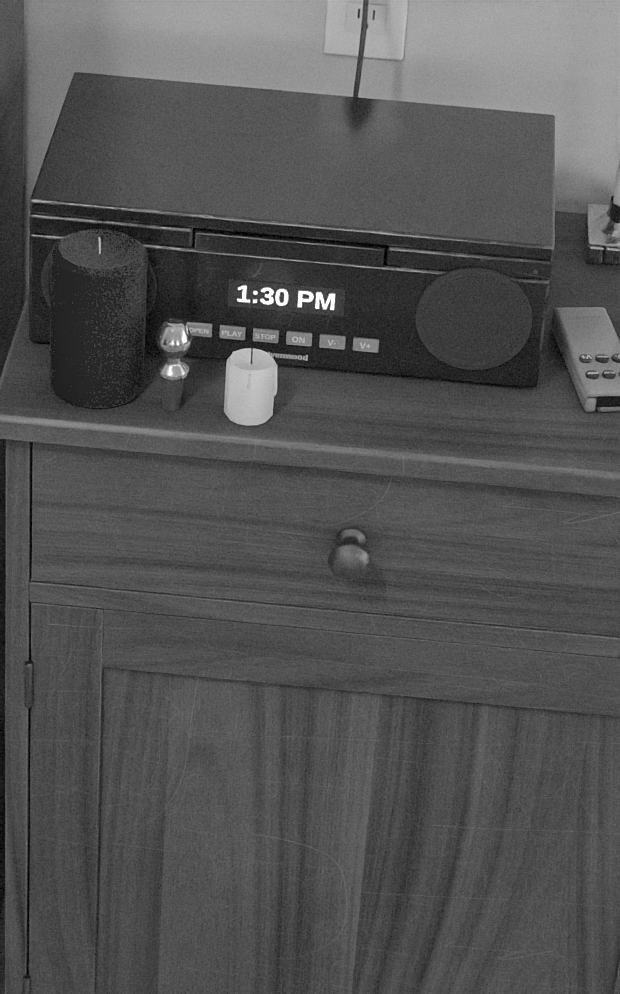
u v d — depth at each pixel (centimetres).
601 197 243.4
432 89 238.8
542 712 221.6
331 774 226.8
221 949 238.5
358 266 209.3
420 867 231.7
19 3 230.7
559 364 218.4
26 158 245.5
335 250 208.3
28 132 244.0
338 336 212.7
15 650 220.9
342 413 210.3
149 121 220.3
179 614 217.7
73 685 222.6
